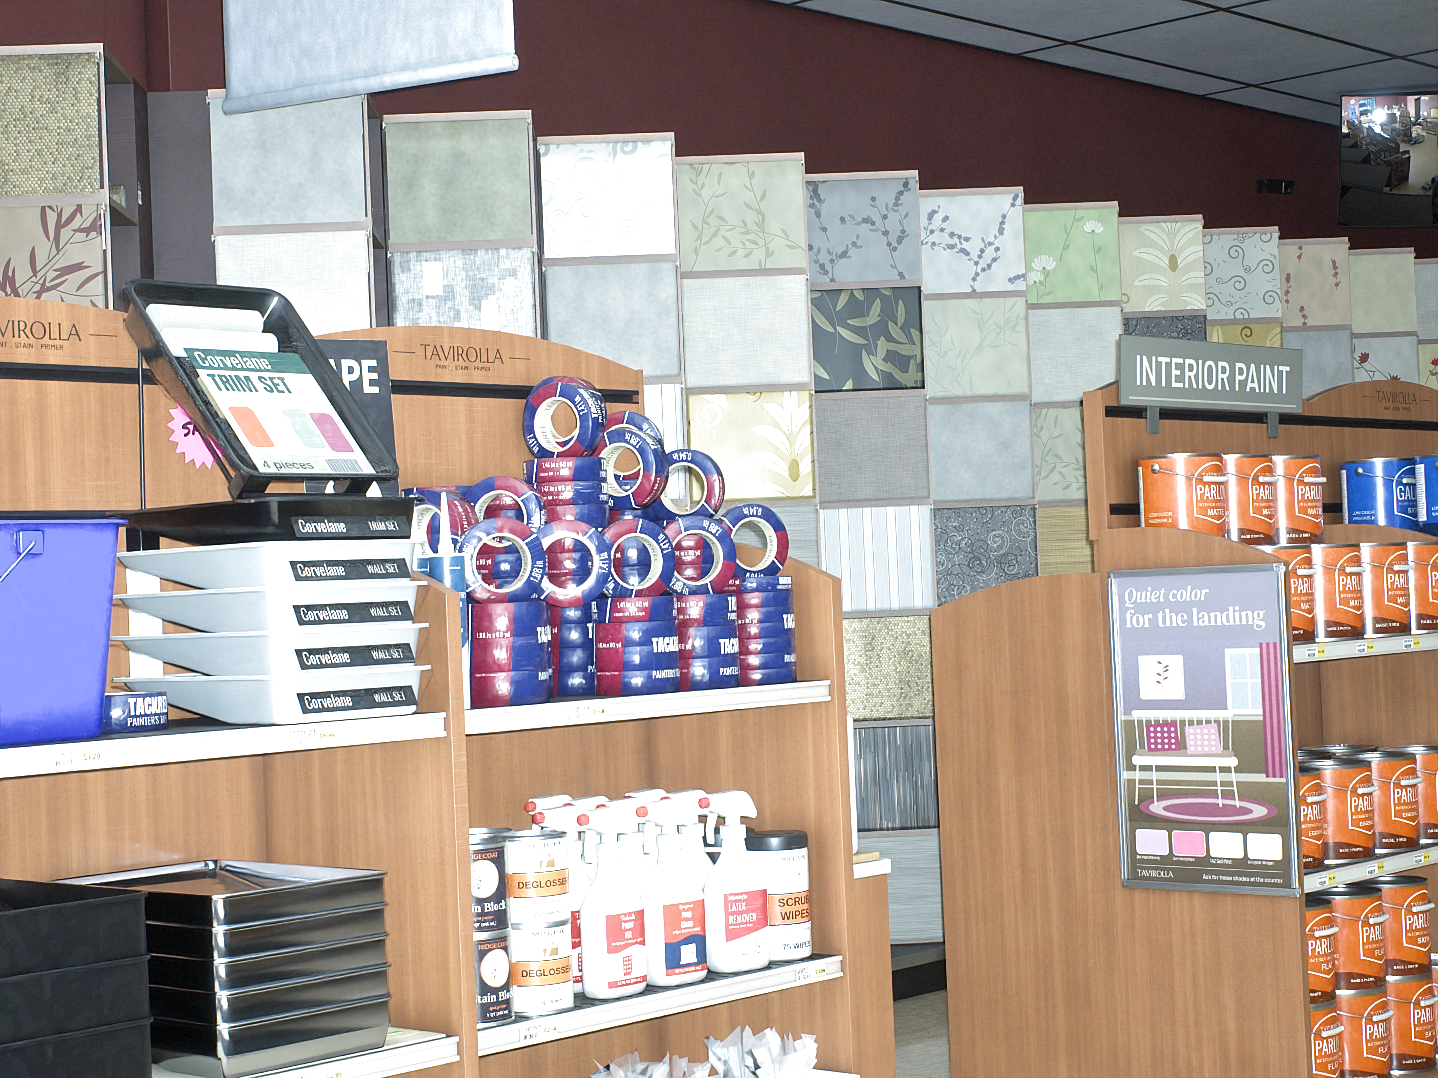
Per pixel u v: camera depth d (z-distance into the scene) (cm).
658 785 420.1
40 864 335.1
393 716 328.8
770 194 659.2
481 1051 336.9
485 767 394.4
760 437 657.6
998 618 511.7
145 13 611.8
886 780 691.7
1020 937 509.1
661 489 390.3
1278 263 840.3
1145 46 875.0
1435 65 930.1
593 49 726.7
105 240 502.4
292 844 358.2
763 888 383.1
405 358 386.1
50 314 340.0
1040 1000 505.9
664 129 747.3
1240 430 532.7
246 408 328.0
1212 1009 478.5
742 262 657.9
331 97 497.1
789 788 400.2
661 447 390.8
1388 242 1079.8
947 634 520.7
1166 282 804.1
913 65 838.4
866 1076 408.5
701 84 760.3
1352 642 487.1
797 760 399.0
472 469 395.2
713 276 660.8
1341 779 488.4
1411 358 911.0
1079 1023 499.5
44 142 499.3
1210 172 974.7
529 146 589.5
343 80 495.6
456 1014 334.5
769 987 380.3
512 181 586.4
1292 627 475.1
